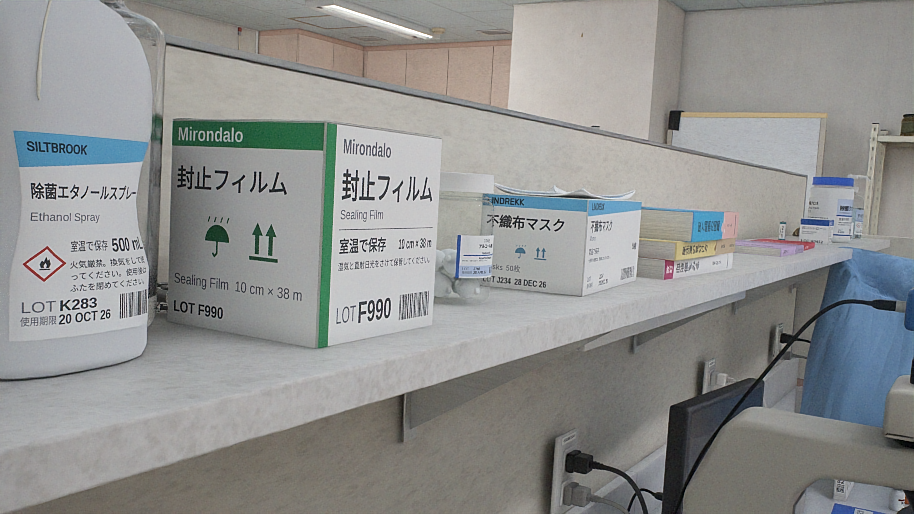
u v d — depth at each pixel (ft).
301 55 22.577
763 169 7.329
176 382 1.213
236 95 2.228
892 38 15.899
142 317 1.330
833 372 6.244
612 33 16.995
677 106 18.020
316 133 1.485
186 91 2.091
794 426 3.034
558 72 17.636
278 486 2.505
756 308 7.597
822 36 16.519
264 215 1.554
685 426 4.035
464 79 23.124
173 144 1.664
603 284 2.663
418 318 1.782
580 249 2.468
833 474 2.930
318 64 23.165
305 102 2.450
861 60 16.185
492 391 3.566
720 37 17.517
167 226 2.080
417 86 23.921
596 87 17.221
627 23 16.826
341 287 1.552
